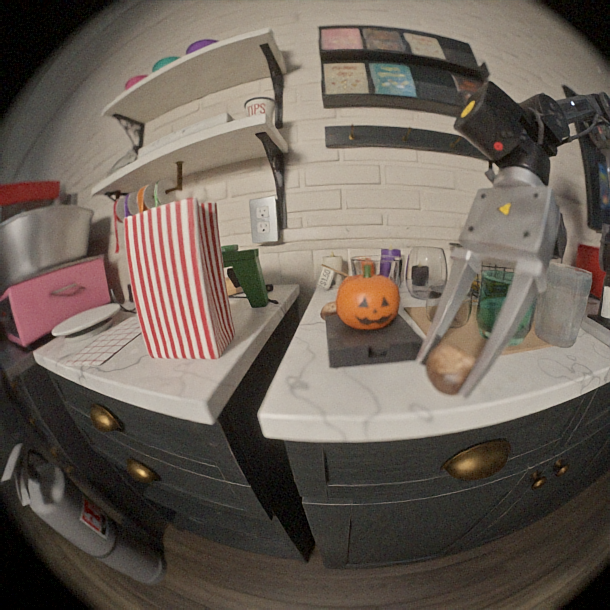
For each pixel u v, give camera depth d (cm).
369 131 47.6
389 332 25.1
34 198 34.1
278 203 56.8
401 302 43.3
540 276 12.4
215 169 54.7
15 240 18.9
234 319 38.9
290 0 27.8
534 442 21.2
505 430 19.2
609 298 19.2
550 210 11.9
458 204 53.7
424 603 29.0
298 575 46.9
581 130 30.5
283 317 50.2
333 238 59.5
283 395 19.5
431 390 18.6
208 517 46.2
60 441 27.4
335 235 59.2
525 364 19.5
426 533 31.8
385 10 28.8
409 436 16.9
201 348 25.1
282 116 48.9
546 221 11.9
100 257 54.4
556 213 12.5
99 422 23.6
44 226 27.5
